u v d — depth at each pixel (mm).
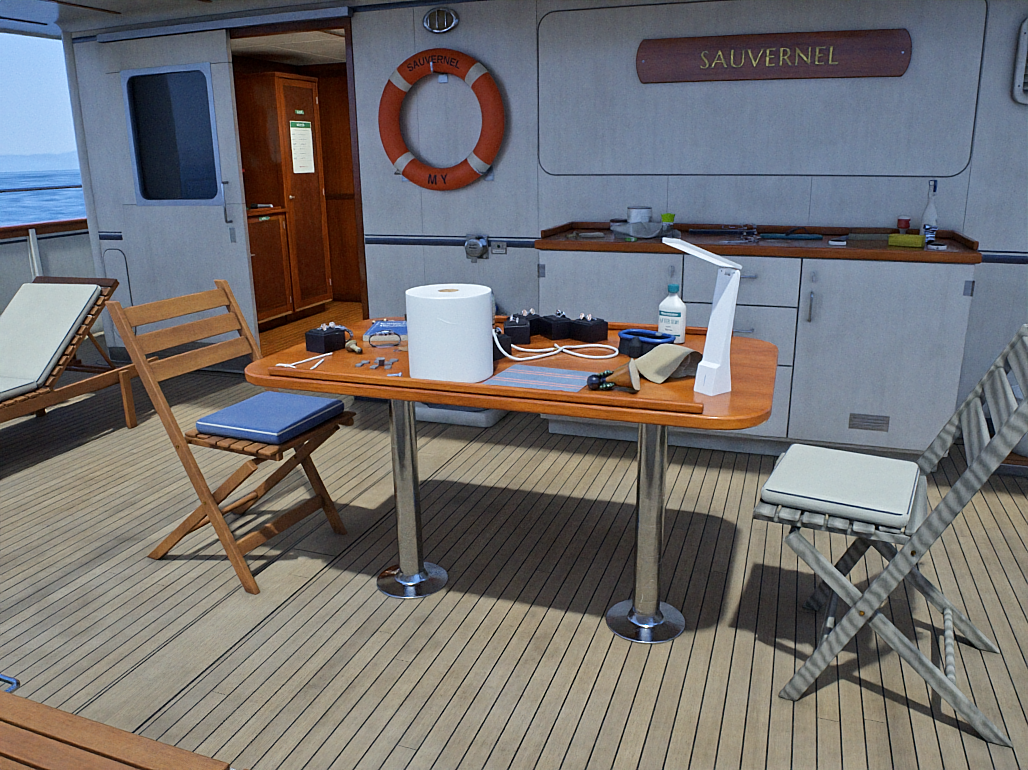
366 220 4222
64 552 2583
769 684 1895
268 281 5870
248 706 1841
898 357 3003
